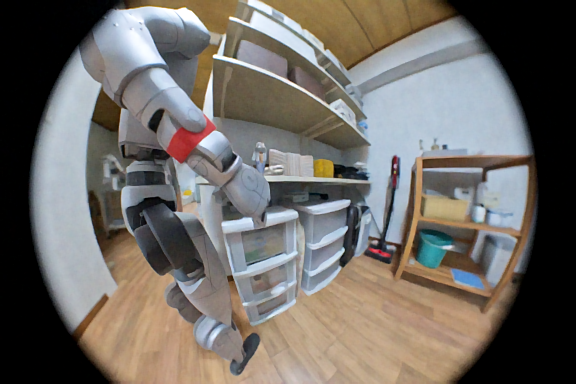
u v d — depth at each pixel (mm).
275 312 442
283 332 340
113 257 433
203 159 102
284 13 319
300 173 610
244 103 475
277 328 361
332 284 633
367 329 274
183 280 126
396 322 243
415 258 495
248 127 686
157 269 84
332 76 575
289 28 327
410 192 757
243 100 450
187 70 118
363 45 502
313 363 186
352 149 1194
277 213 436
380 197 1045
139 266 519
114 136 910
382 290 467
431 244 358
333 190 1295
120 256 499
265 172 412
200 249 148
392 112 757
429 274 320
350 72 863
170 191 168
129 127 76
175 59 86
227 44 281
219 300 170
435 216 351
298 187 975
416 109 544
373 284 540
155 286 423
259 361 199
